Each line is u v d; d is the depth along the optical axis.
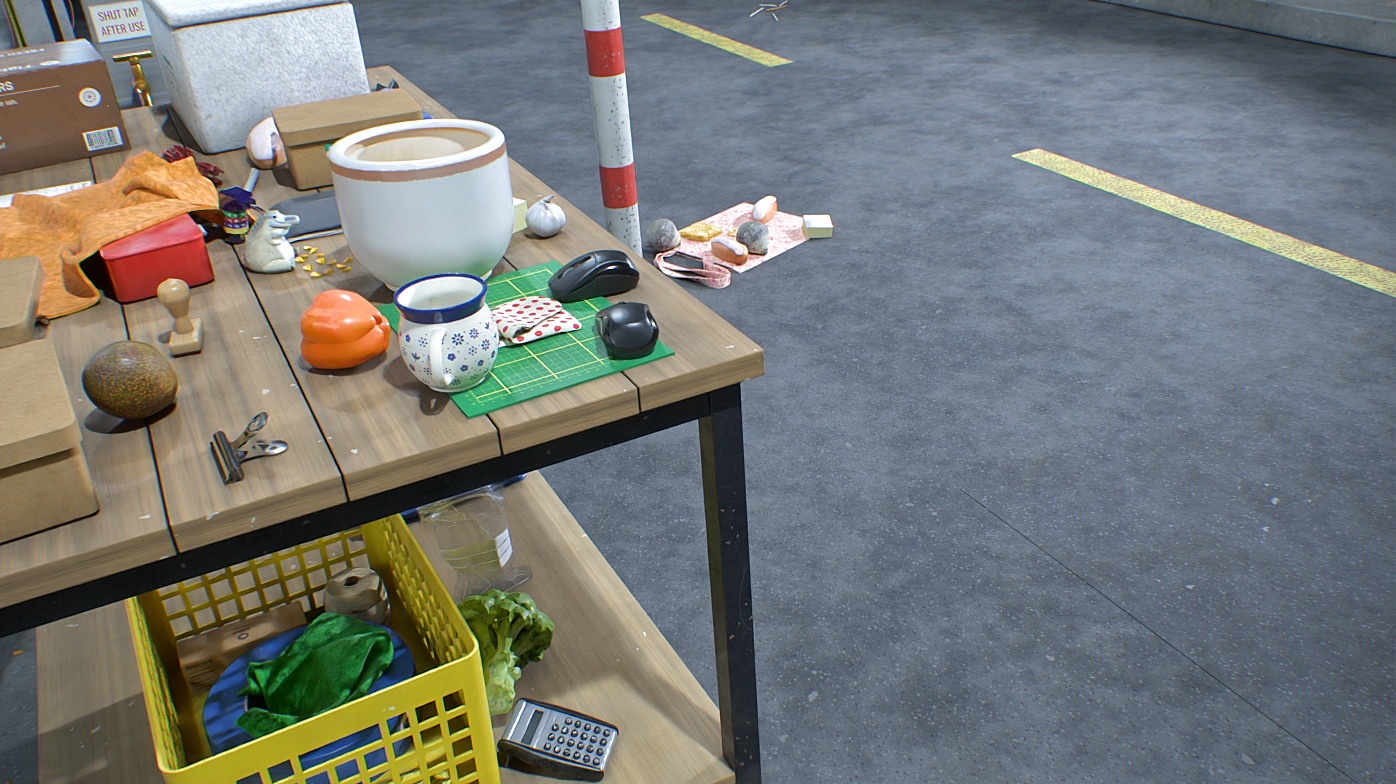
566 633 1.715
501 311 1.281
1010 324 2.920
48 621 0.993
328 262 1.476
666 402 1.163
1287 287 2.993
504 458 1.128
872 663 1.904
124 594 1.013
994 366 2.739
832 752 1.746
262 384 1.197
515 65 5.635
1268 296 2.957
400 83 2.251
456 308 1.094
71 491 0.985
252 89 1.902
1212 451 2.371
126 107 2.451
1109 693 1.814
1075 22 5.605
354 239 1.315
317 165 1.714
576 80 5.315
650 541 2.231
